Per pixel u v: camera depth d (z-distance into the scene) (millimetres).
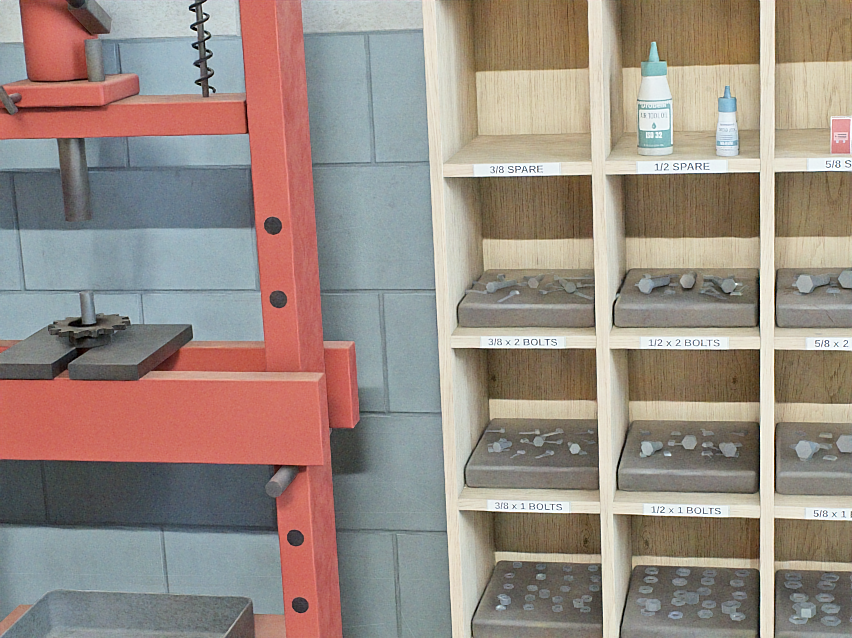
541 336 2275
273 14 2116
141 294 2704
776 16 2388
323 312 2649
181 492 2777
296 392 2191
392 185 2575
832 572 2553
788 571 2565
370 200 2588
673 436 2474
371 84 2543
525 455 2420
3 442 2296
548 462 2385
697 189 2472
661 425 2528
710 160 2170
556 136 2460
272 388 2197
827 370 2499
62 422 2271
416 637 2757
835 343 2197
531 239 2540
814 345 2203
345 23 2528
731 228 2476
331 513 2382
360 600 2761
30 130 2231
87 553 2841
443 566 2716
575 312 2299
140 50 2603
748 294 2304
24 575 2877
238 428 2221
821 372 2502
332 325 2651
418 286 2607
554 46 2462
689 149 2267
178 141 2627
